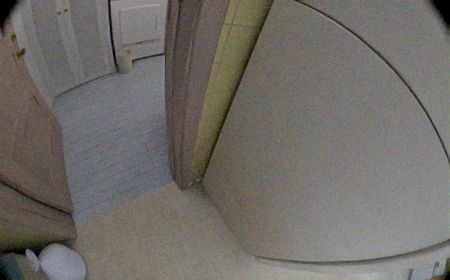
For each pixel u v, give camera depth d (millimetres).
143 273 763
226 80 450
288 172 417
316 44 222
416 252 120
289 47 270
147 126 1337
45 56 760
